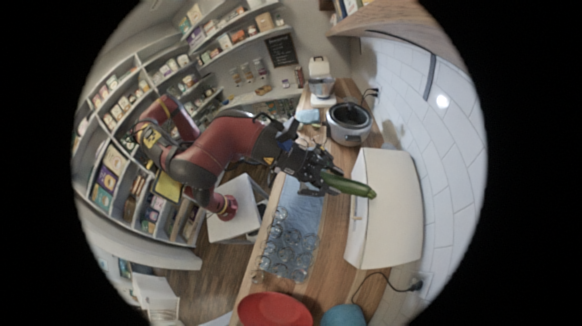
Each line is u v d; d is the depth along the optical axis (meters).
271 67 1.311
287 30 0.824
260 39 0.969
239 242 0.910
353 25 0.117
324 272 0.288
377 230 0.195
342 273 0.262
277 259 0.368
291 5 0.532
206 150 0.183
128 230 0.419
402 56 0.165
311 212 0.452
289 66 1.248
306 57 1.087
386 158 0.291
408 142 0.281
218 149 0.198
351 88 0.942
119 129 0.440
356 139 0.460
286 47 1.025
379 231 0.191
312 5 0.484
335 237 0.362
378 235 0.186
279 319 0.166
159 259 0.530
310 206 0.469
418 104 0.183
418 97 0.173
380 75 0.414
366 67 0.576
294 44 0.977
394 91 0.324
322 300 0.207
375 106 0.594
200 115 1.747
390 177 0.254
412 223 0.150
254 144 0.232
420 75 0.121
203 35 0.740
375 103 0.585
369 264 0.151
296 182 0.555
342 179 0.268
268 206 0.523
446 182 0.077
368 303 0.118
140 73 0.468
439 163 0.112
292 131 0.176
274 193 0.555
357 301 0.149
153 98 0.833
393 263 0.118
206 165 0.180
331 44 0.849
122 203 0.486
